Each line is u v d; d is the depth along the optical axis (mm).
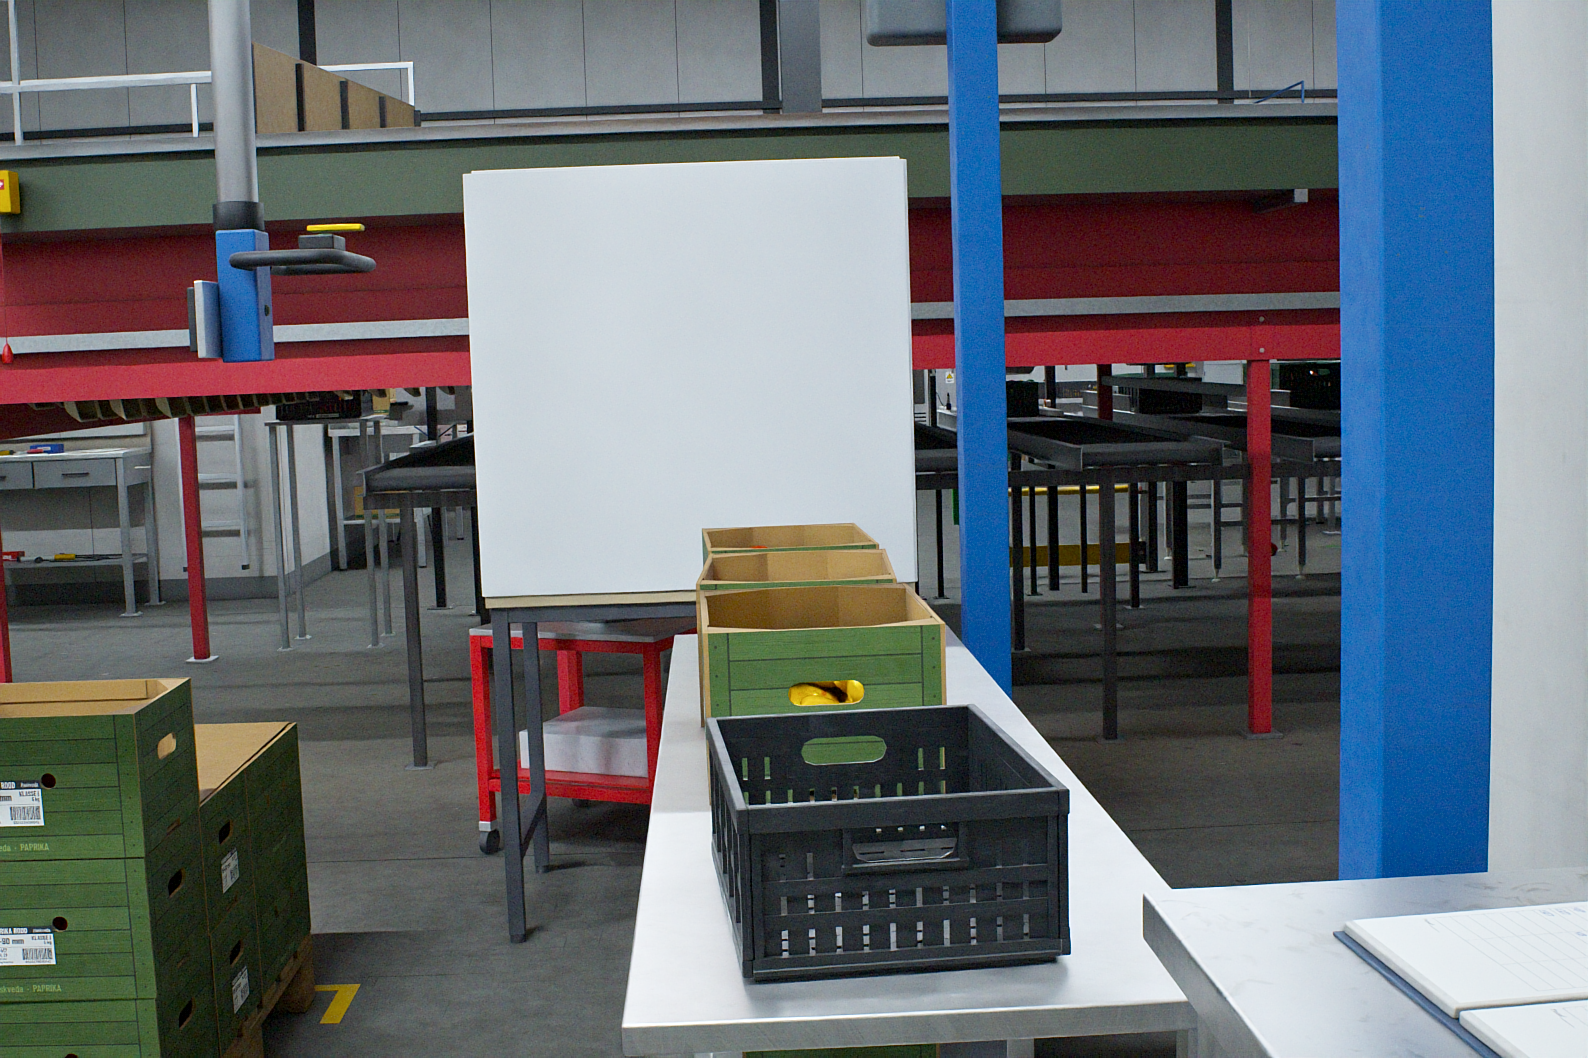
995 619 3635
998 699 2824
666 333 3834
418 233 5551
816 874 1582
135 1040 2650
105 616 9555
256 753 3490
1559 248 1644
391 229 5547
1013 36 3625
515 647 4605
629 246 3813
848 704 2216
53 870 2617
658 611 3912
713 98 18808
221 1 2991
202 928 2903
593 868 4559
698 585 2667
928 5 3597
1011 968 1601
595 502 3869
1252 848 4520
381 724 6462
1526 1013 900
